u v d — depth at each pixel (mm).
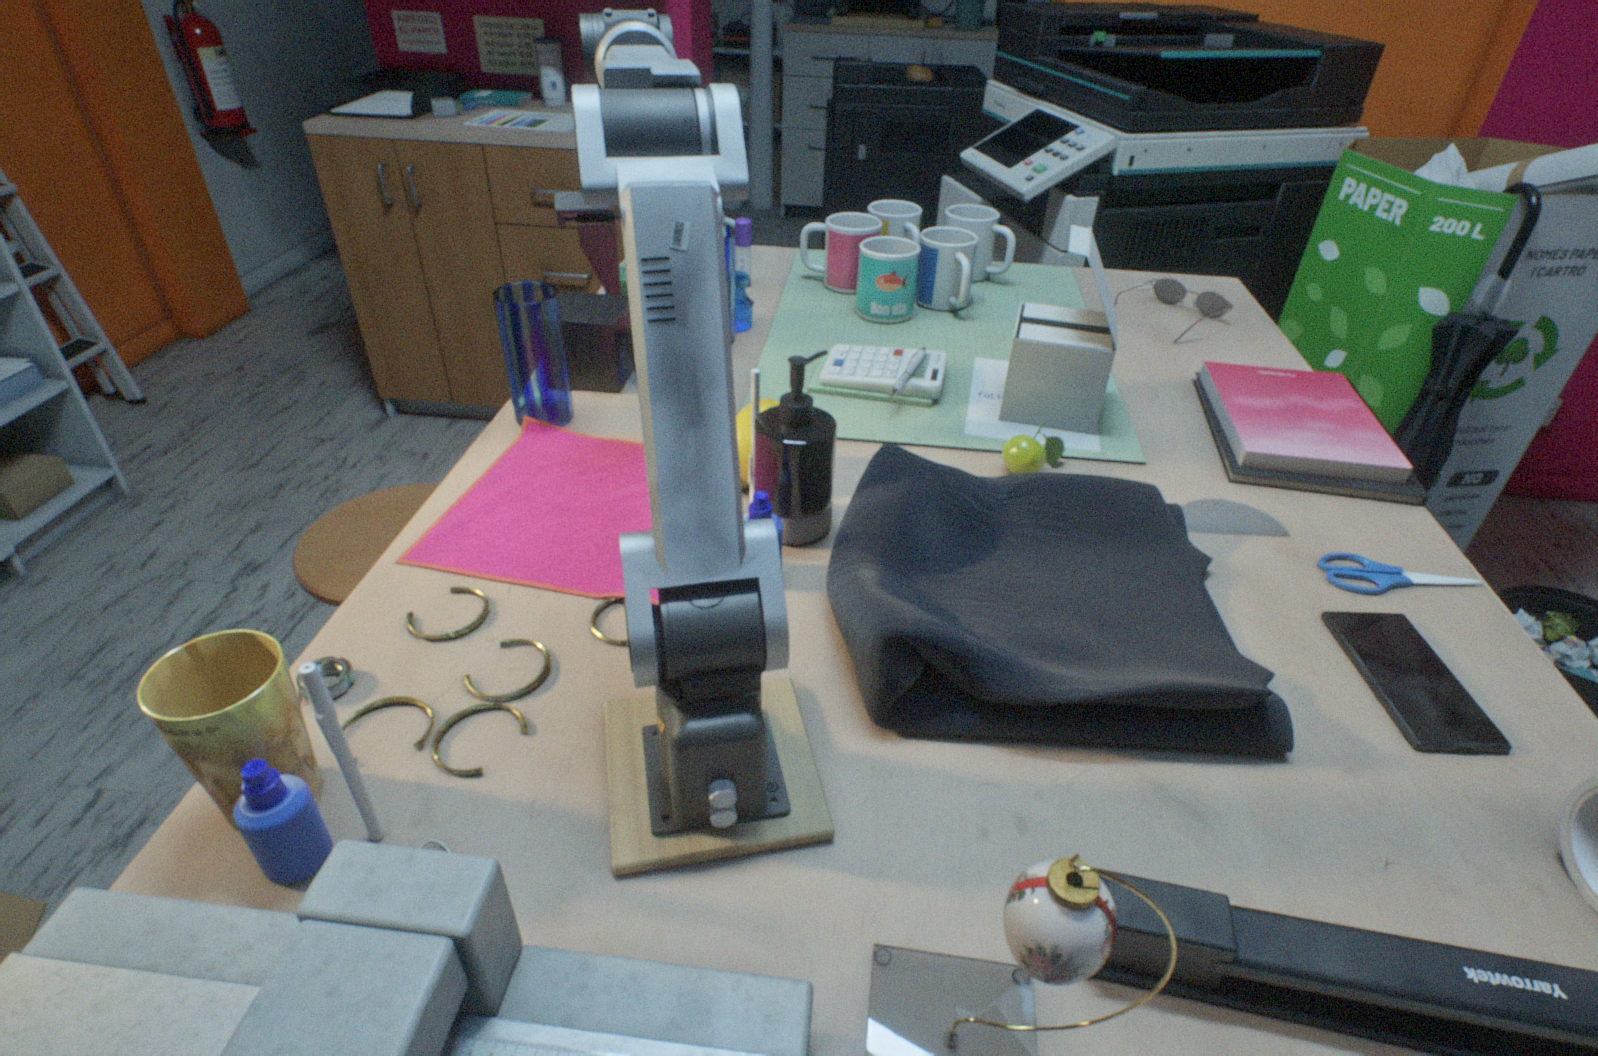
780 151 4973
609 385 1048
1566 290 1578
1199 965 479
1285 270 2014
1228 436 981
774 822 564
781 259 1454
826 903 532
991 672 616
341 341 3371
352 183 2442
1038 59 1981
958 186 2227
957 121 2972
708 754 520
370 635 708
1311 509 897
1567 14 2018
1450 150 1616
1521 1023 447
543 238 2473
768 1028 425
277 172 3810
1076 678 632
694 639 499
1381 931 484
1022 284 1380
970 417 1022
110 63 2853
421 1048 358
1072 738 631
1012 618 716
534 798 587
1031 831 578
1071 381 969
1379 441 948
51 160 2789
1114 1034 476
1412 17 2185
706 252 467
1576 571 2422
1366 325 1679
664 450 485
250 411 2915
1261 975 470
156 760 1768
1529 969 464
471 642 705
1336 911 538
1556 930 533
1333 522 879
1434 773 627
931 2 4730
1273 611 766
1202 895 491
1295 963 468
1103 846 570
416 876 402
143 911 463
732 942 511
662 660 550
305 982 362
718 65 4907
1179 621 737
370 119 2411
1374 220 1644
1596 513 2662
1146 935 474
